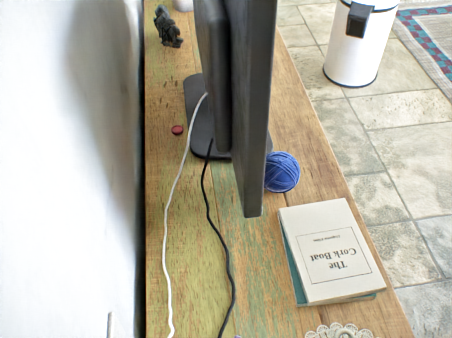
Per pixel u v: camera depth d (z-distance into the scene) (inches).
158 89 42.19
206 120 37.93
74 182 17.19
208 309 26.33
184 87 41.39
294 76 43.63
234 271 28.16
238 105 23.67
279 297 26.87
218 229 30.49
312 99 74.44
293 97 41.19
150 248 29.41
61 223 15.00
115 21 33.64
